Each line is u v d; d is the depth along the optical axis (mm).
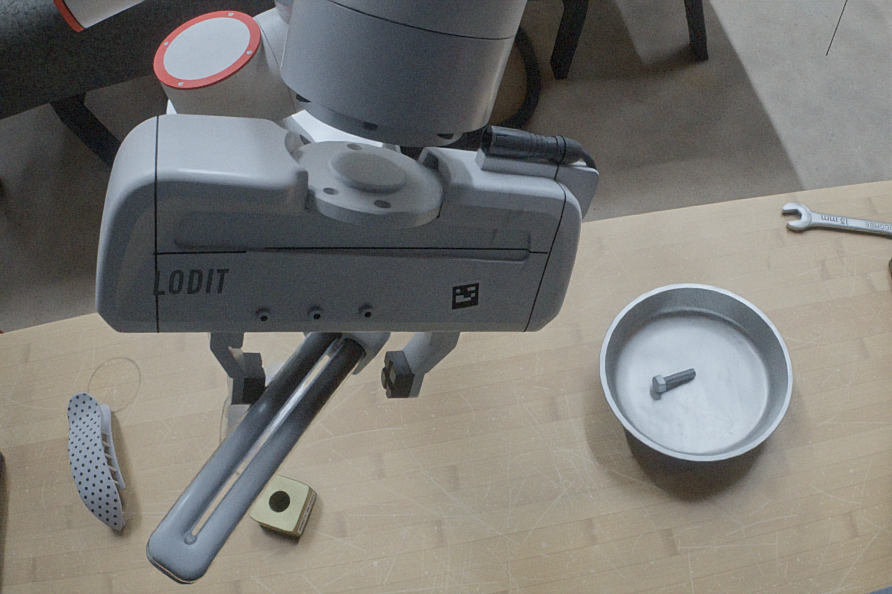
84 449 536
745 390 617
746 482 595
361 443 597
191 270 256
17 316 1684
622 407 602
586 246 689
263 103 728
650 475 595
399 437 601
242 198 239
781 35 2214
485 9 227
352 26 218
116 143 1912
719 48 2170
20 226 1809
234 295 271
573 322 653
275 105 739
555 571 558
